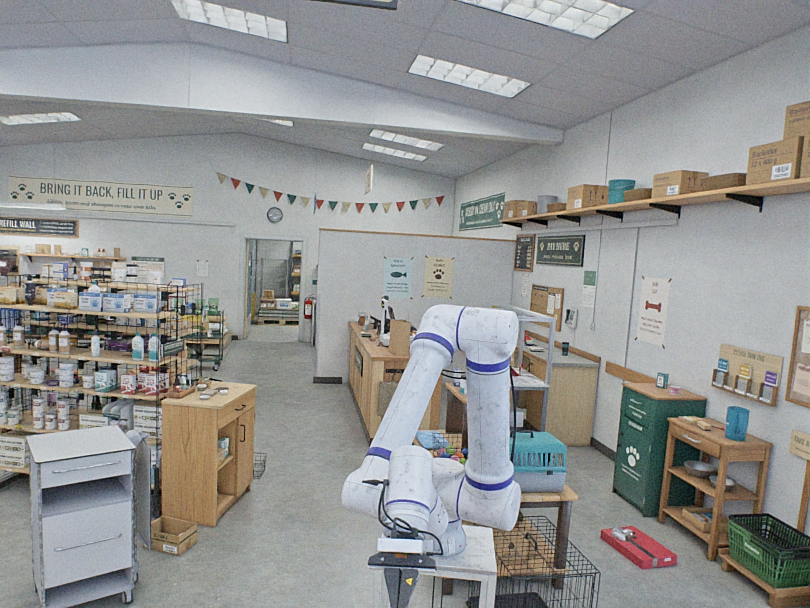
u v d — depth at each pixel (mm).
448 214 12128
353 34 5271
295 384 8201
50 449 2825
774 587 3305
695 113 4666
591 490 4929
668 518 4442
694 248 4634
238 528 3930
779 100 3815
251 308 13786
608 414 5839
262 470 4982
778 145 3444
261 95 6468
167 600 3081
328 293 8222
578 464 5556
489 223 9786
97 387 3973
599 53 4686
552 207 6677
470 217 10905
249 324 12647
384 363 5664
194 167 11218
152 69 6255
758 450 3766
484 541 2036
